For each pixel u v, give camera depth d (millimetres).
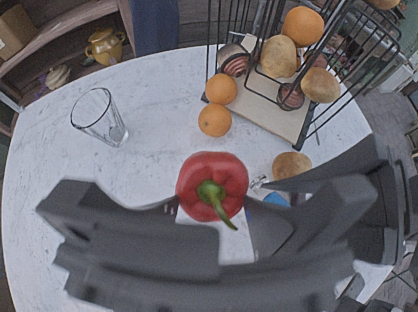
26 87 695
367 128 374
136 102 369
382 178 57
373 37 551
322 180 102
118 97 376
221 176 139
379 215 53
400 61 716
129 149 323
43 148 317
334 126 364
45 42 341
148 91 383
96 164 308
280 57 204
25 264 192
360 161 71
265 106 327
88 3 453
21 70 566
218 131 288
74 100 378
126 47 833
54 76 591
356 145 77
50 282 191
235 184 142
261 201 103
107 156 315
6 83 529
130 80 400
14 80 580
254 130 346
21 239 216
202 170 142
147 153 320
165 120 350
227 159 143
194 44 1021
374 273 198
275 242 69
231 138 337
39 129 341
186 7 726
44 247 223
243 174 143
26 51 315
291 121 316
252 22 911
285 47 195
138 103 368
